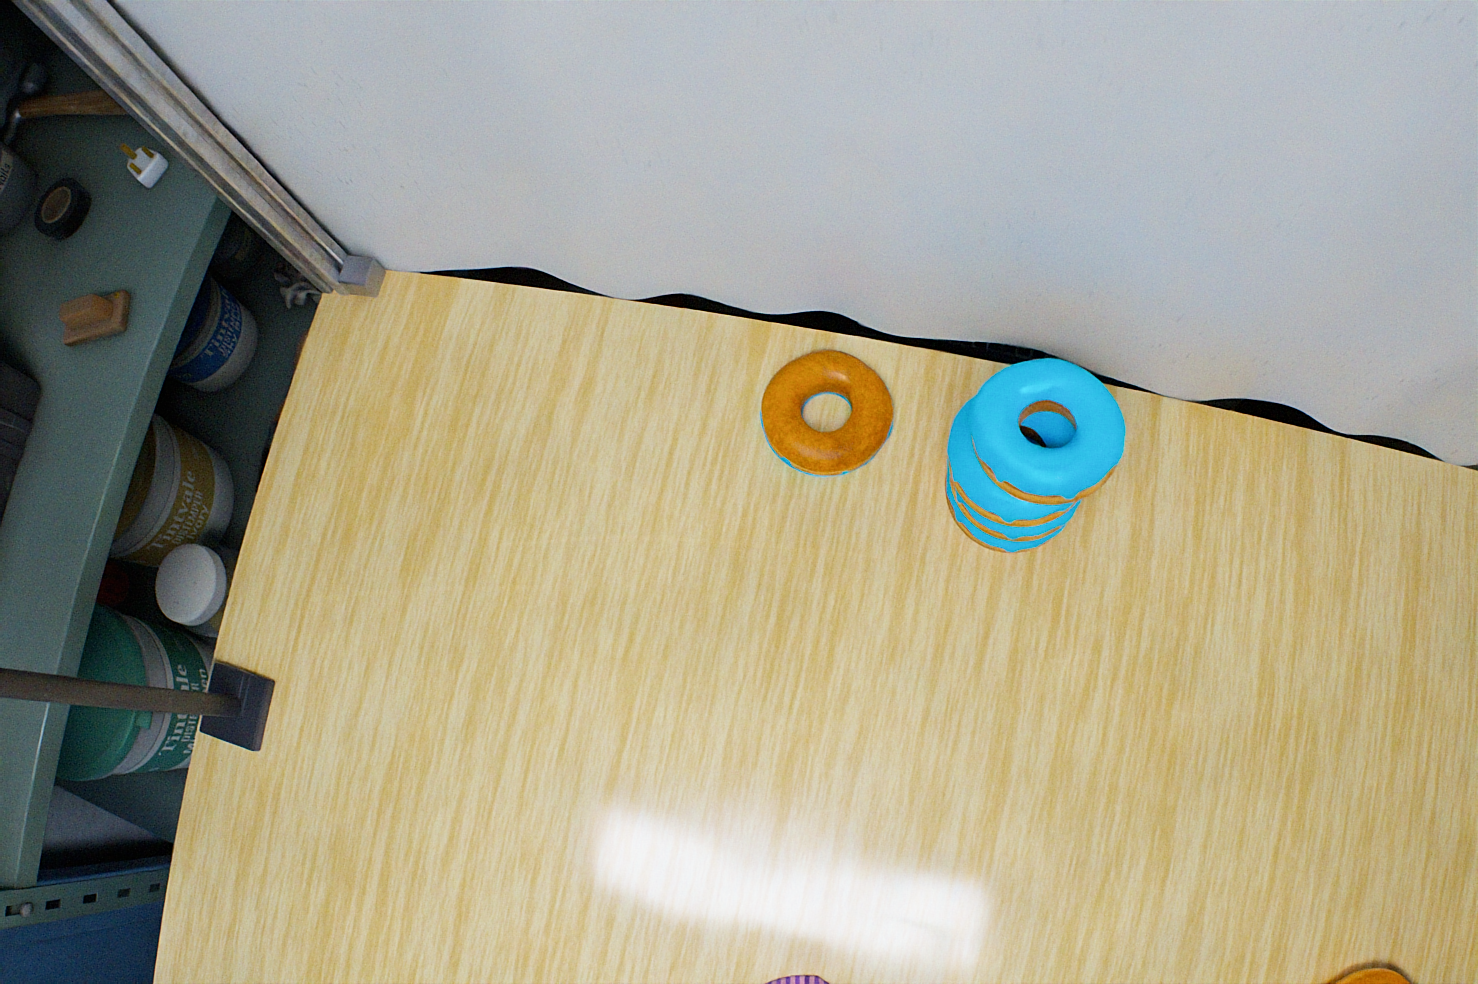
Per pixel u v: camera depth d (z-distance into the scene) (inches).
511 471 28.65
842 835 25.41
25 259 29.68
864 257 24.68
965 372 28.19
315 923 25.86
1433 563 25.54
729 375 28.77
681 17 16.37
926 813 25.36
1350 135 14.55
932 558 26.99
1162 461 27.06
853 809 25.55
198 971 25.69
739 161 20.96
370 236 28.24
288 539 28.79
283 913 25.99
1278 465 26.72
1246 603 25.87
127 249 29.11
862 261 24.95
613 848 25.81
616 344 29.33
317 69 19.75
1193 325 23.11
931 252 23.25
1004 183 19.74
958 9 14.64
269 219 25.35
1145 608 26.12
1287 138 15.37
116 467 27.26
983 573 26.77
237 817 26.80
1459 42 11.45
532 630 27.45
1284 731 24.90
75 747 33.02
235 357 43.52
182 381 42.85
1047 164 18.77
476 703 27.08
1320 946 23.30
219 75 19.97
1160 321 23.58
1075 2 13.94
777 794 25.82
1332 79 13.51
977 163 19.14
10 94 32.02
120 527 35.26
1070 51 15.18
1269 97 14.62
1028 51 15.39
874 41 16.25
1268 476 26.67
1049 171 19.02
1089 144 17.82
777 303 28.35
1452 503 25.90
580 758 26.48
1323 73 13.48
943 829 25.21
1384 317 20.58
